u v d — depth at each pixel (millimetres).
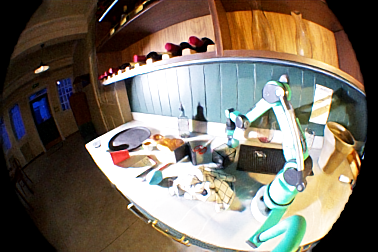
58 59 1783
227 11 377
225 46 321
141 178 451
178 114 825
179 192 353
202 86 648
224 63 529
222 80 573
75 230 395
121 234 632
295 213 147
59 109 2516
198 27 503
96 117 2175
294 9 138
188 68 644
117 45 694
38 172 924
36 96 1457
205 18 458
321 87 256
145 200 344
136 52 799
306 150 144
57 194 766
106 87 1349
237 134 640
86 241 340
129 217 869
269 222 138
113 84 1160
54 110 2309
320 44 160
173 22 521
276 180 197
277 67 388
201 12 412
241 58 283
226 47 337
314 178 212
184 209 306
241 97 555
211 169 394
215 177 370
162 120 928
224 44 306
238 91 551
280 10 209
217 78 583
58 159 1669
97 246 356
